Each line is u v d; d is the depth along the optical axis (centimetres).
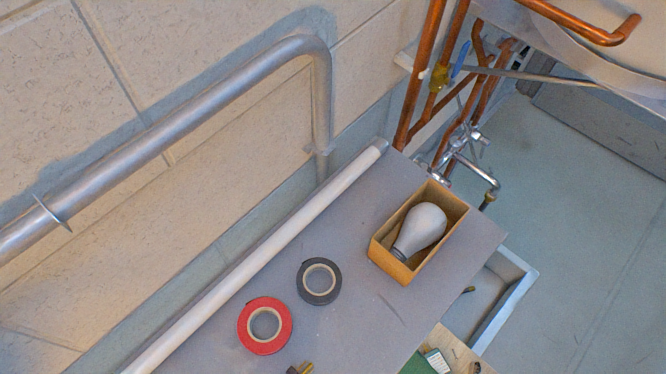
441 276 59.8
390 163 68.8
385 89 74.0
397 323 56.5
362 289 58.7
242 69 39.3
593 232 218.4
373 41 59.6
